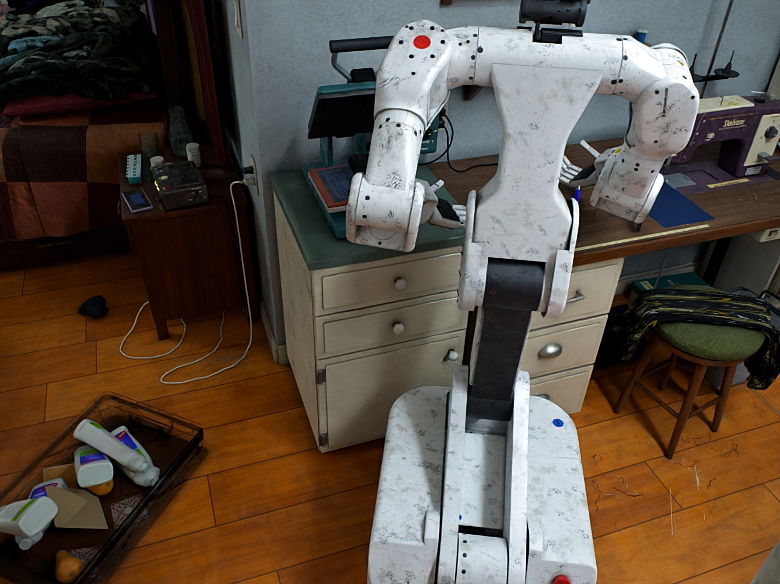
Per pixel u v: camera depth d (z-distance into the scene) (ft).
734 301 6.840
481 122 7.268
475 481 5.607
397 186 3.702
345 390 6.510
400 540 5.044
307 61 6.249
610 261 6.210
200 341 8.594
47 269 9.720
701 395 8.107
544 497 5.389
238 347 8.526
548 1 3.801
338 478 6.980
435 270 5.996
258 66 6.126
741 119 6.713
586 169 6.280
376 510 5.273
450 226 5.214
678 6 7.246
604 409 7.874
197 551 6.277
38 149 8.699
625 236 6.204
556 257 4.412
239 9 6.083
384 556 5.054
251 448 7.256
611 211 5.039
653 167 4.334
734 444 7.513
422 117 3.767
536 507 5.312
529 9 3.811
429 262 5.917
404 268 5.862
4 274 9.592
